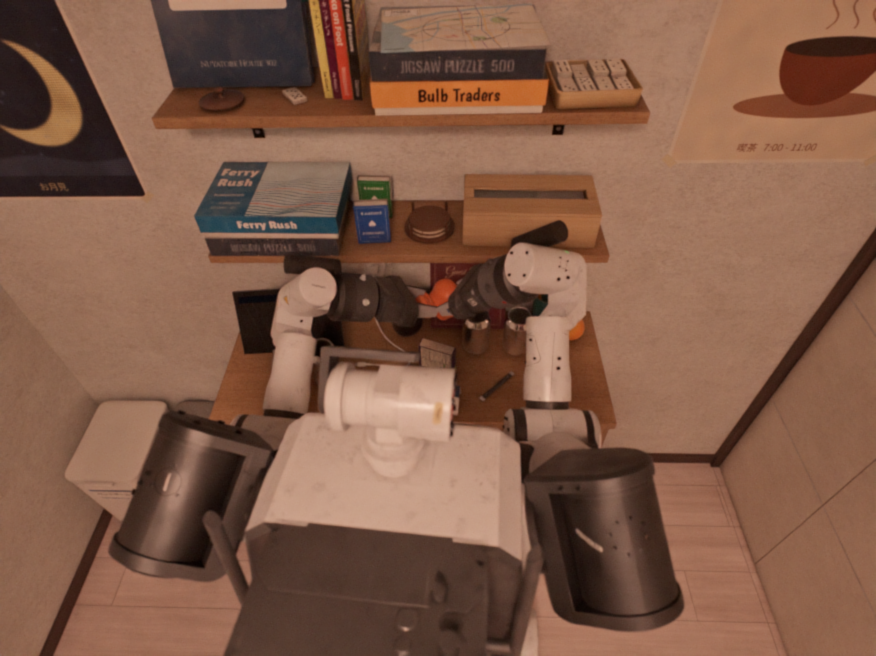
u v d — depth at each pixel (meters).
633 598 0.501
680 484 1.970
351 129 1.110
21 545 1.543
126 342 1.627
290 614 0.439
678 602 0.510
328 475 0.541
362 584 0.455
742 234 1.270
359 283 0.974
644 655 1.616
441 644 0.405
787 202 1.203
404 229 1.148
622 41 0.972
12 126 1.127
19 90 1.071
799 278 1.362
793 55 0.979
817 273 1.349
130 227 1.311
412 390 0.477
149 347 1.641
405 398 0.475
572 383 1.295
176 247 1.352
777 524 1.645
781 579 1.624
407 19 0.891
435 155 1.147
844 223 1.239
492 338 1.396
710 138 1.098
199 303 1.495
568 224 1.058
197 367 1.706
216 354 1.656
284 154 1.156
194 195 1.239
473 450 0.564
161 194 1.239
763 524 1.717
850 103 1.038
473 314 0.999
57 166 1.193
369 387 0.489
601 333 1.533
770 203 1.206
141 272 1.418
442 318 1.143
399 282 1.061
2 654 1.478
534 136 1.109
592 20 0.948
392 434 0.511
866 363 1.298
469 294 0.962
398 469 0.533
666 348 1.571
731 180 1.168
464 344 1.350
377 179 1.123
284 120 0.895
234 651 0.418
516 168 1.163
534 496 0.540
